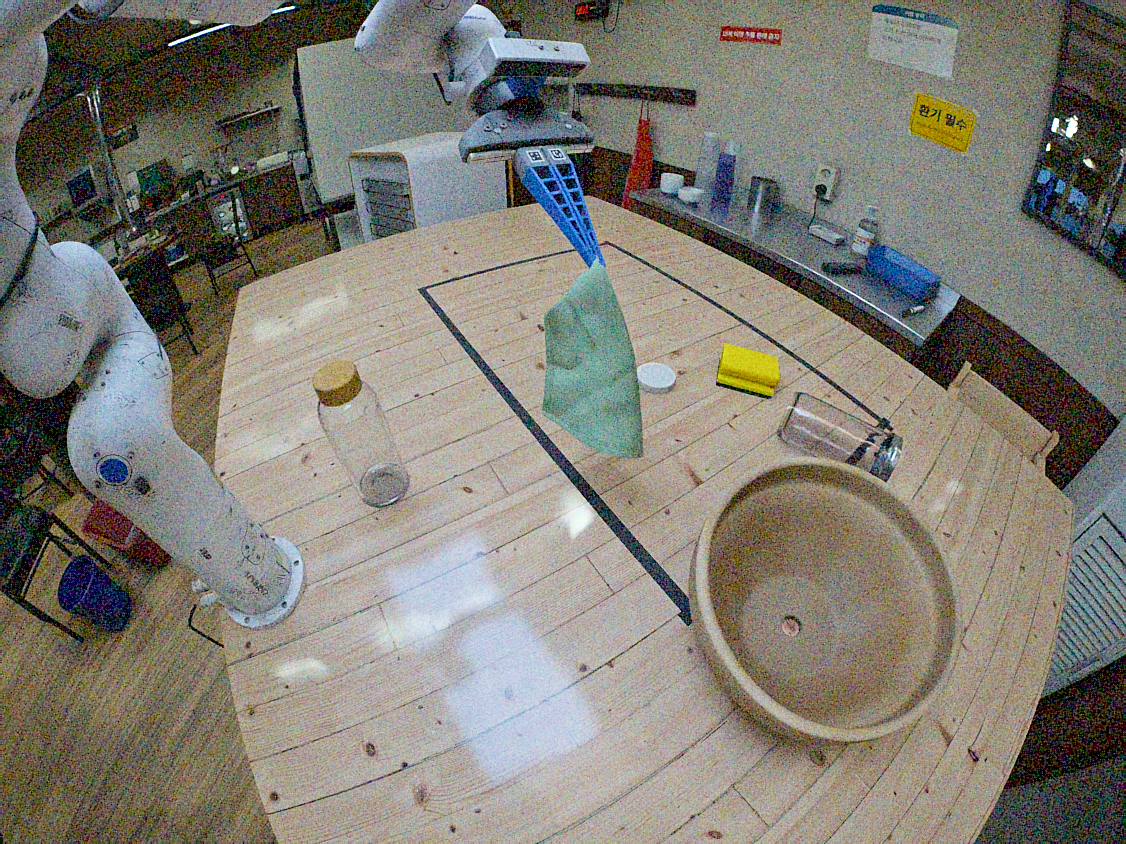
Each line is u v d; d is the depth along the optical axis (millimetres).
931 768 230
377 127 2239
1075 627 509
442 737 306
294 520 470
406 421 607
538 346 748
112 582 950
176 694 831
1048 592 337
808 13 875
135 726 684
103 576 902
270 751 263
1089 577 483
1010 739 214
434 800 259
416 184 1401
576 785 278
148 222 3105
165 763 638
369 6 216
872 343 806
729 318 841
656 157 1846
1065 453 713
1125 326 449
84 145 2175
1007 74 476
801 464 391
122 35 1205
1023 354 793
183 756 683
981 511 465
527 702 337
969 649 318
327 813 231
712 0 1123
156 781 576
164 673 869
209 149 3435
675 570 442
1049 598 329
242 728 272
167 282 2552
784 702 284
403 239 1186
